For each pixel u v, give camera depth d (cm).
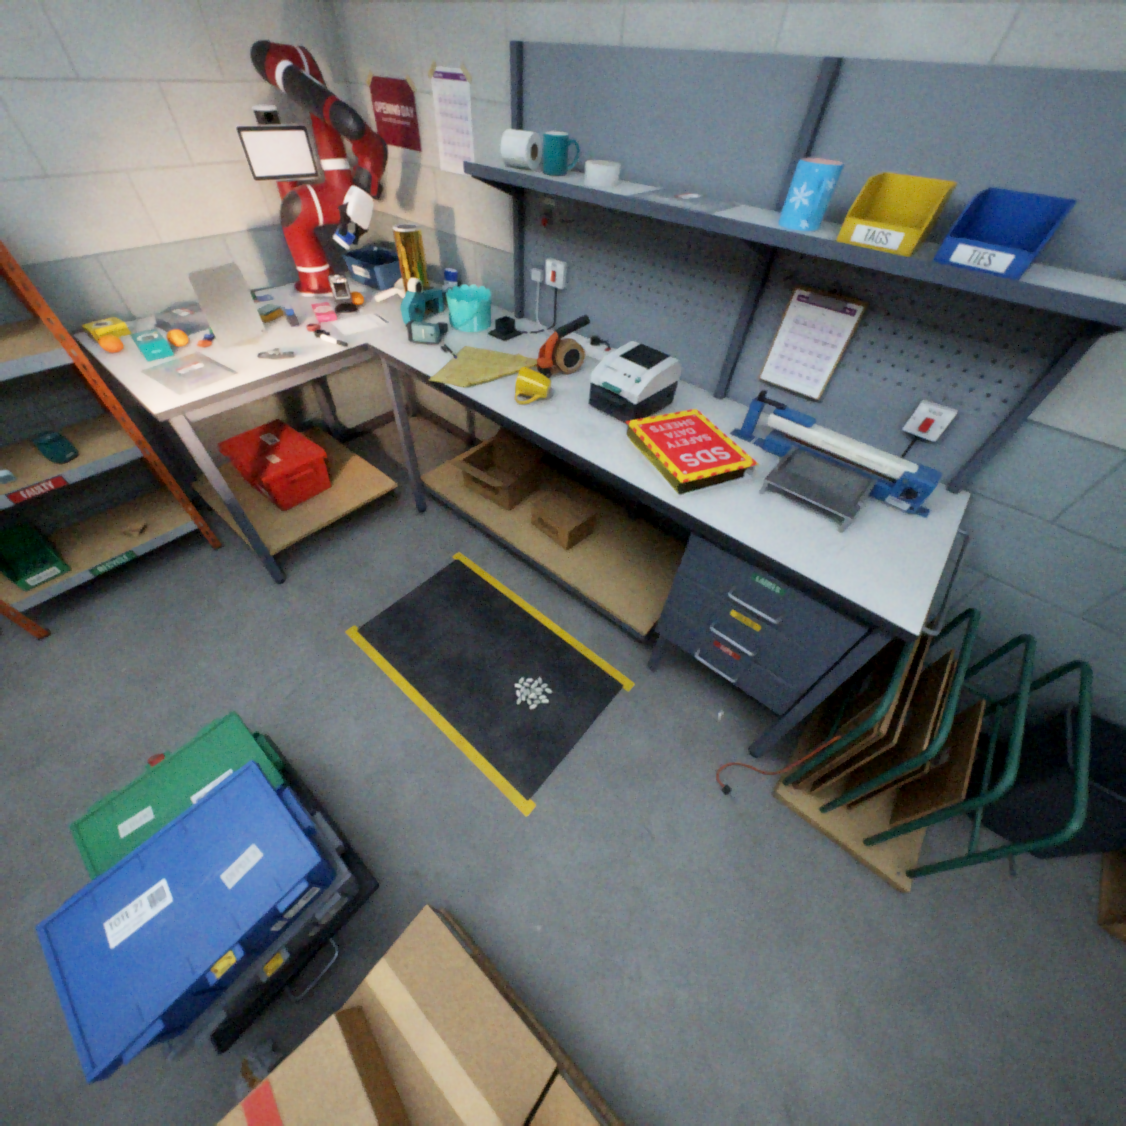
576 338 180.4
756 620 128.7
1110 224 90.6
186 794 119.3
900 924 135.3
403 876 138.0
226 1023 100.7
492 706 174.4
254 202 194.1
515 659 188.3
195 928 85.3
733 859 144.6
